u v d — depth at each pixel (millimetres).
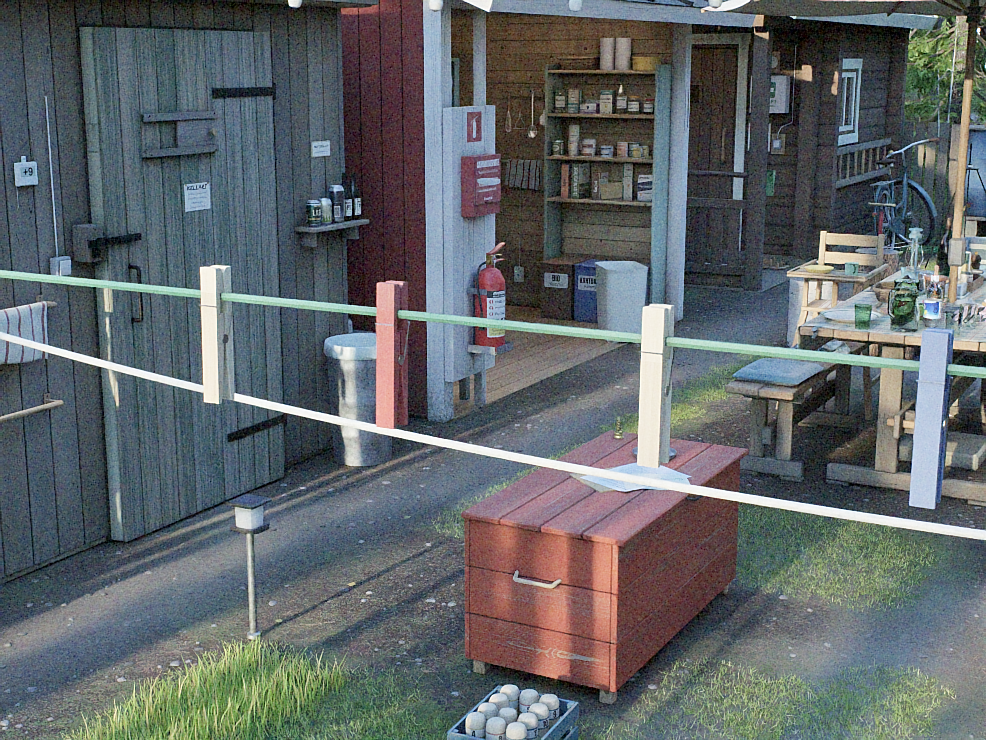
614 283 9127
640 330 9257
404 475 6298
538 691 4139
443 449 6727
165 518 5572
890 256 10407
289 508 5841
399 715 3995
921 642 4502
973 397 7771
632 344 9223
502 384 8072
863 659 4372
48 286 5012
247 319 5895
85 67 5024
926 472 566
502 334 7204
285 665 4324
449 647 4458
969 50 6196
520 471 6362
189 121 5427
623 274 9119
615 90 9791
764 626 4625
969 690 4161
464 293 7154
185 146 5422
